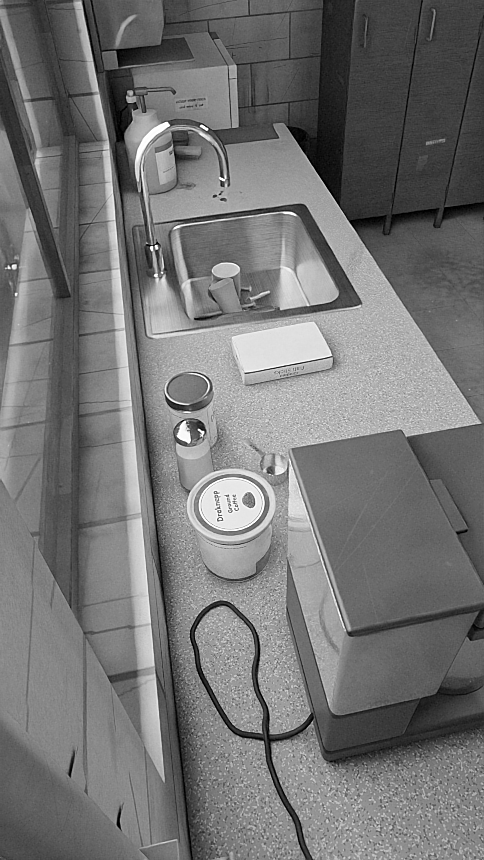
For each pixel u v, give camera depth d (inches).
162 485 41.18
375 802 27.71
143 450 39.54
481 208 139.75
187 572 36.43
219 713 30.53
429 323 110.44
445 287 118.20
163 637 31.29
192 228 66.86
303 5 113.90
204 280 70.79
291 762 29.01
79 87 61.01
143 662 25.15
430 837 26.70
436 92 112.25
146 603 27.01
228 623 34.06
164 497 40.45
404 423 44.26
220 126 90.06
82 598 27.32
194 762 29.19
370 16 101.22
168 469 42.15
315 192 70.73
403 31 103.81
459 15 103.70
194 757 29.34
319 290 62.18
